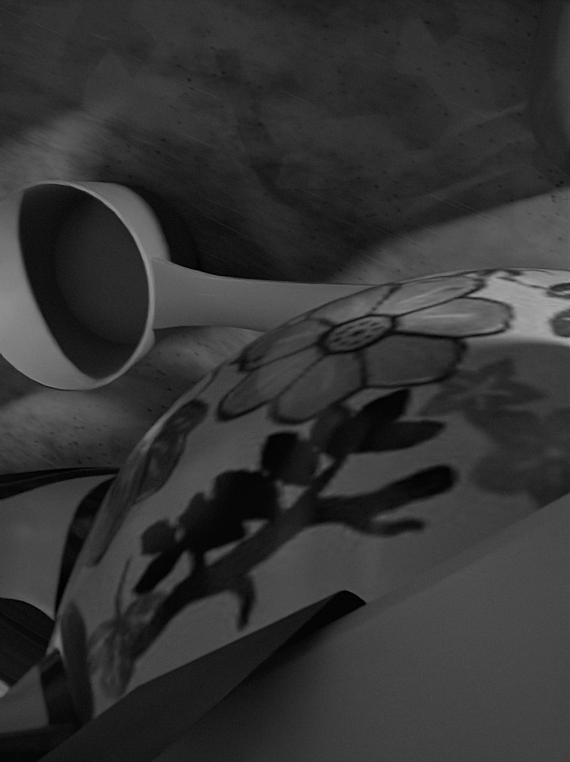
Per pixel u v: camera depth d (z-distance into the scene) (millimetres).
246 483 135
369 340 147
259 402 146
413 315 150
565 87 333
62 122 490
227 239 473
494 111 426
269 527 129
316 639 72
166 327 445
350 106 444
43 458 524
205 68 462
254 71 455
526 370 135
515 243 433
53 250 496
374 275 454
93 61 479
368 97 441
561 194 424
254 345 162
